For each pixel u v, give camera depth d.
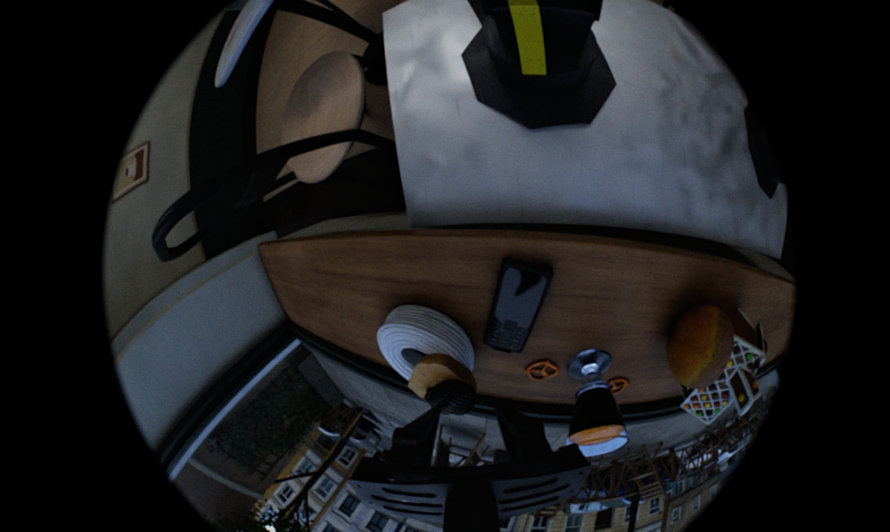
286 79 0.693
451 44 0.169
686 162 0.118
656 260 0.156
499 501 0.064
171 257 0.107
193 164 0.581
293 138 0.391
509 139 0.225
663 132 0.121
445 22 0.145
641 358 0.210
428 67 0.199
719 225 0.113
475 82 0.190
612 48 0.087
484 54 0.163
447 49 0.175
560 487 0.063
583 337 0.237
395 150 0.478
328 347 0.536
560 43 0.086
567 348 0.255
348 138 0.327
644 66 0.076
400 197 0.873
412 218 0.331
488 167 0.253
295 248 0.395
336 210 1.049
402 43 0.181
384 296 0.338
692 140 0.093
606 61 0.104
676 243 0.251
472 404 0.224
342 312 0.424
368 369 0.465
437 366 0.241
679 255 0.137
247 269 0.492
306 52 0.555
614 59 0.098
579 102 0.158
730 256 0.152
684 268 0.137
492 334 0.272
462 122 0.233
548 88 0.143
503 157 0.239
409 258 0.282
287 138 0.397
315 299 0.457
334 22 0.212
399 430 0.115
